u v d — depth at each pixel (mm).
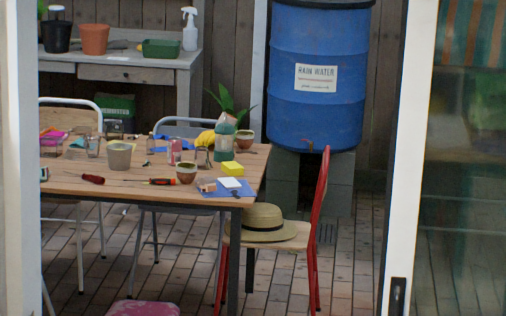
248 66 6580
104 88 6710
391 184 2375
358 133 6169
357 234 5981
